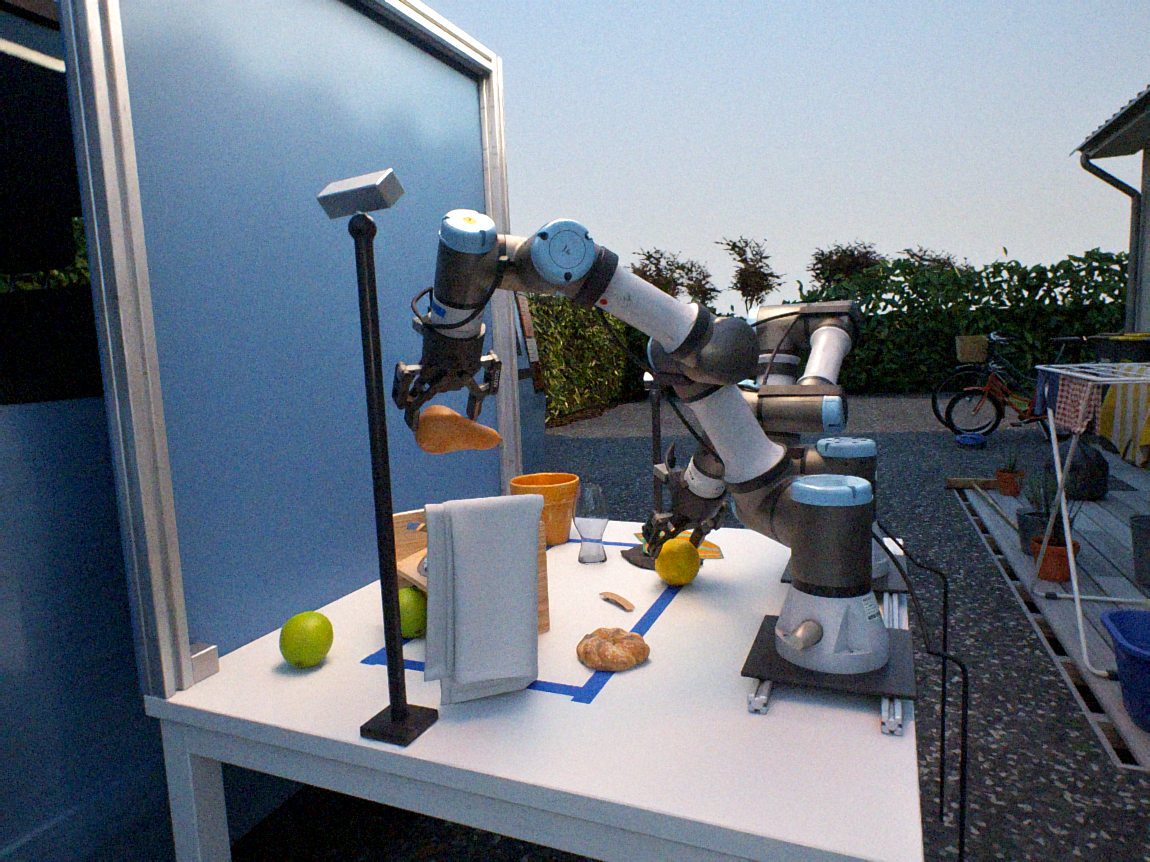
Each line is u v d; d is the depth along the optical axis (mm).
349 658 963
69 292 1544
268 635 1053
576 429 9206
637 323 780
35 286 3919
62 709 876
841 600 813
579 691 844
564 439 8362
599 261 744
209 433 966
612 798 645
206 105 958
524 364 2145
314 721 802
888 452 6554
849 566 809
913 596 872
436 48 1436
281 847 1259
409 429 1370
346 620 1099
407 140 1357
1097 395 2244
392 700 768
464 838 1641
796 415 1034
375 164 1273
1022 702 2137
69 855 877
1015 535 3805
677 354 791
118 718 943
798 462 1149
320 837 1673
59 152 2260
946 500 4655
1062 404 2522
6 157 2237
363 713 815
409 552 1094
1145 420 2251
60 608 873
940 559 3481
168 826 1021
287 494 1093
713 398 889
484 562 791
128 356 821
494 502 795
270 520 1063
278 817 1235
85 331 1503
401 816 1609
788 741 723
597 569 1294
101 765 922
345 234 1205
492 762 708
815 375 1060
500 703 825
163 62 900
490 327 1646
